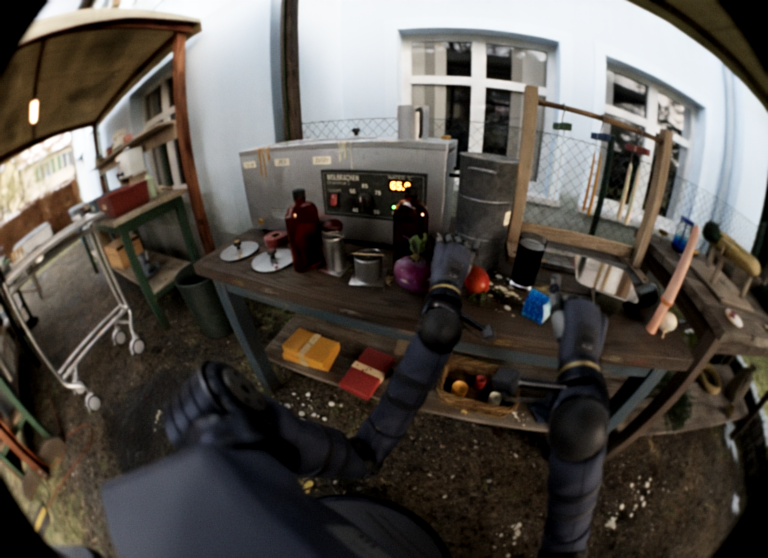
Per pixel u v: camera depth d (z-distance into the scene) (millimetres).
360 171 683
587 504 170
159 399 981
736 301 300
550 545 188
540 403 836
